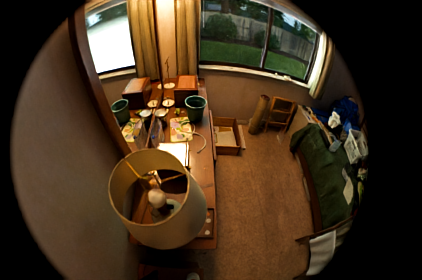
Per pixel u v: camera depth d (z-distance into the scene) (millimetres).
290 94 1718
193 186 352
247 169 1819
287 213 1416
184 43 1177
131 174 469
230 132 2030
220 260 1180
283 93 1730
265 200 1555
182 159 764
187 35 1105
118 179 384
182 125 1149
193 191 342
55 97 240
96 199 454
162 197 388
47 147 231
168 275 670
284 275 909
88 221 377
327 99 1583
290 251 1104
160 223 263
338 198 841
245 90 1791
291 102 1832
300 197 1516
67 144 315
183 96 1187
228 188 1678
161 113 1046
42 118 204
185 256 1223
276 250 1158
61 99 267
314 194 1286
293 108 1798
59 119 272
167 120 1190
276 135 2168
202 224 436
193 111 1073
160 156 423
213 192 834
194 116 1117
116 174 356
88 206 396
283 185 1649
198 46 1310
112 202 300
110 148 586
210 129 1127
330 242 571
